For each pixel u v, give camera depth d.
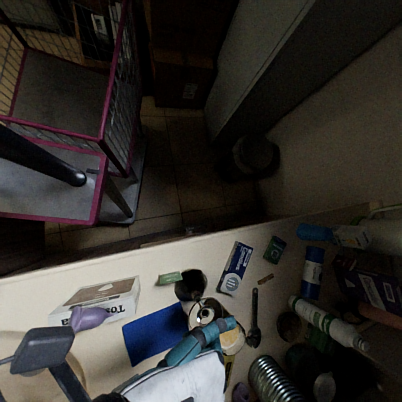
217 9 0.809
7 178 0.368
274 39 0.638
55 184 0.395
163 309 0.437
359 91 0.737
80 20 0.977
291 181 1.174
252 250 0.516
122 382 0.408
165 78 1.065
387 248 0.594
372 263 0.743
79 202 0.409
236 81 0.919
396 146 0.655
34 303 0.360
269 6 0.635
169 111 1.359
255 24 0.718
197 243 0.484
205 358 0.157
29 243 0.838
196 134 1.427
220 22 0.869
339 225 0.636
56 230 1.085
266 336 0.548
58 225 1.090
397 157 0.658
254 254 0.546
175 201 1.345
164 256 0.453
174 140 1.362
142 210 1.261
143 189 1.269
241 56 0.843
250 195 1.578
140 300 0.429
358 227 0.571
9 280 0.347
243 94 0.878
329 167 0.911
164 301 0.448
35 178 0.384
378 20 0.570
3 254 0.696
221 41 1.001
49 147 0.394
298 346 0.575
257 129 1.282
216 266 0.501
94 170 0.422
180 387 0.133
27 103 0.655
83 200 0.412
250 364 0.525
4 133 0.193
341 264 0.629
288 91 0.878
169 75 1.046
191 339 0.171
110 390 0.399
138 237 1.191
